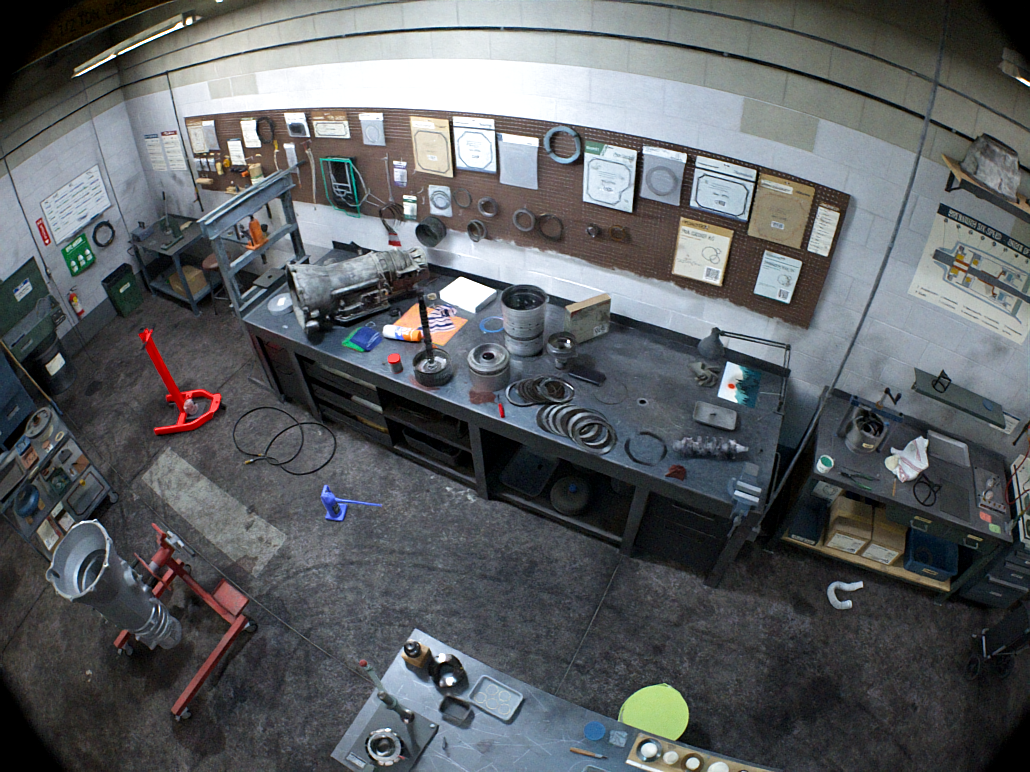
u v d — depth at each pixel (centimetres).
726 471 266.7
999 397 234.4
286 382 405.8
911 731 216.3
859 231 233.3
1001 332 212.5
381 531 345.9
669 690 234.4
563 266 344.4
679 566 323.8
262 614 296.9
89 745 202.2
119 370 468.2
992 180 144.3
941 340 240.5
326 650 283.5
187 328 513.6
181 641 274.9
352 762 165.0
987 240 190.4
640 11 213.1
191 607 294.0
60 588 177.4
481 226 349.4
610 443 281.1
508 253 357.8
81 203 439.6
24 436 284.5
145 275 544.6
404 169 342.1
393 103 313.6
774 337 302.3
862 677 252.1
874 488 251.9
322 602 306.7
